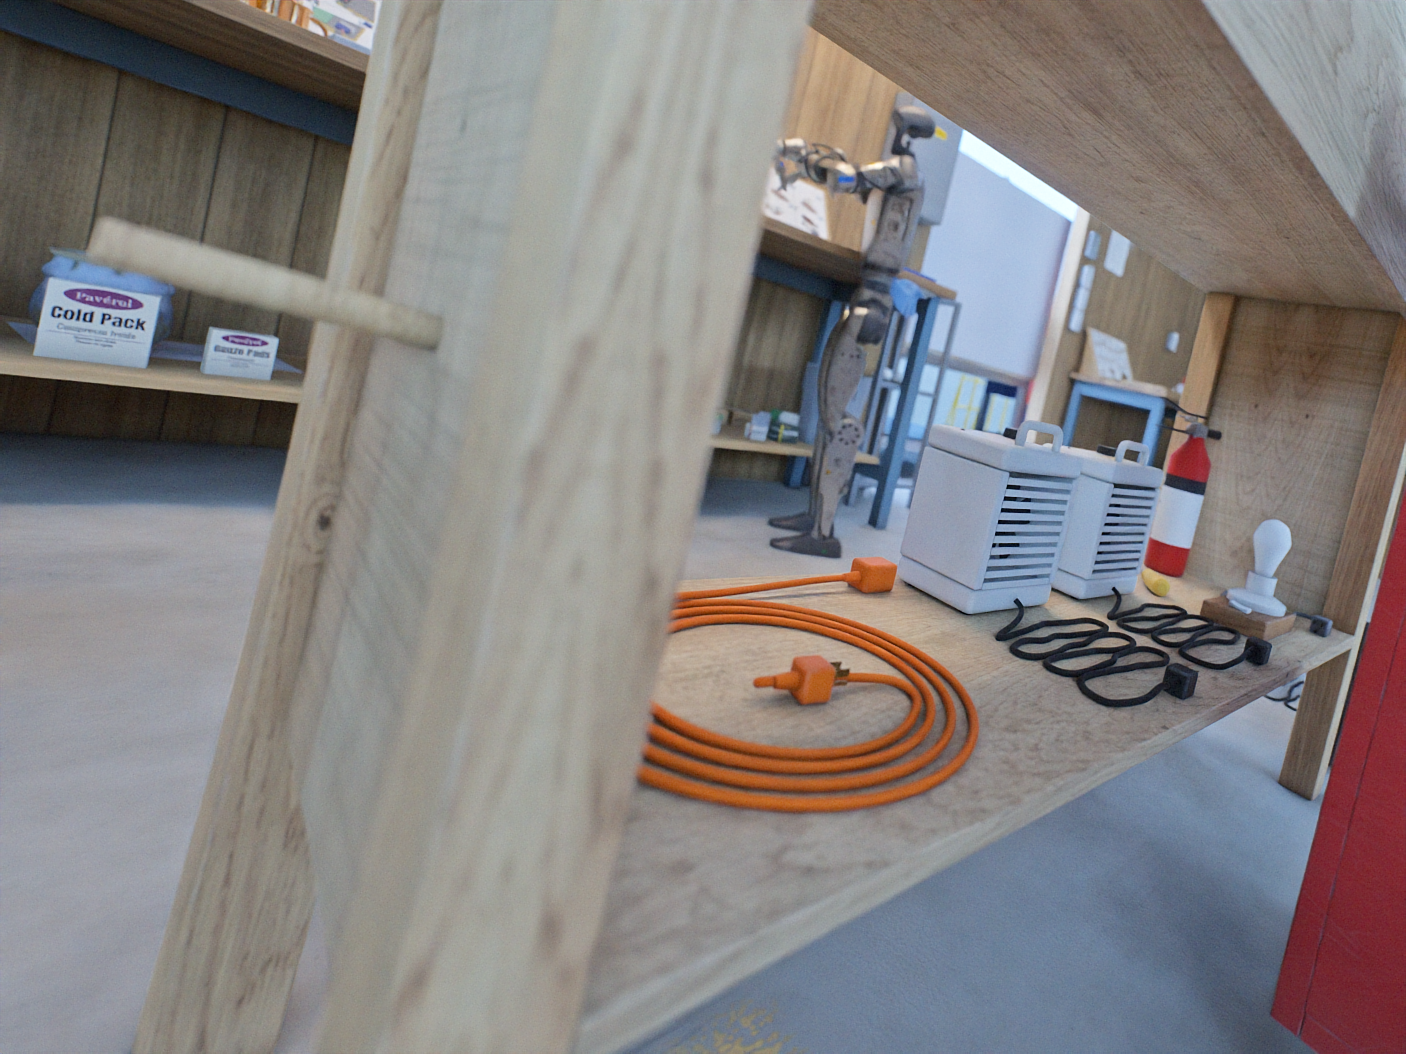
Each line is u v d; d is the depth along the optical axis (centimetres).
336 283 45.1
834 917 35.0
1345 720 56.5
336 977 24.7
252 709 45.3
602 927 29.9
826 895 34.6
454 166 38.0
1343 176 63.8
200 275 29.3
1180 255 124.8
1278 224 95.9
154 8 123.3
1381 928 53.3
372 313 33.2
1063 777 51.4
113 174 153.8
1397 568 55.5
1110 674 75.1
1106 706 66.3
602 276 21.2
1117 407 486.2
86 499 127.9
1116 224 115.4
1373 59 63.5
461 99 38.8
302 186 173.2
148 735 76.4
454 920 21.8
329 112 168.1
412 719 23.8
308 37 122.9
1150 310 493.4
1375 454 124.4
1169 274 503.5
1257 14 45.2
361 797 33.2
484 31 37.5
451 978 22.1
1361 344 129.9
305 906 49.6
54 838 63.2
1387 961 52.9
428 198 40.9
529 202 23.1
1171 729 64.8
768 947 32.0
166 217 159.6
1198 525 145.1
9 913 56.6
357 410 45.9
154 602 100.6
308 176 173.6
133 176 155.6
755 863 35.6
